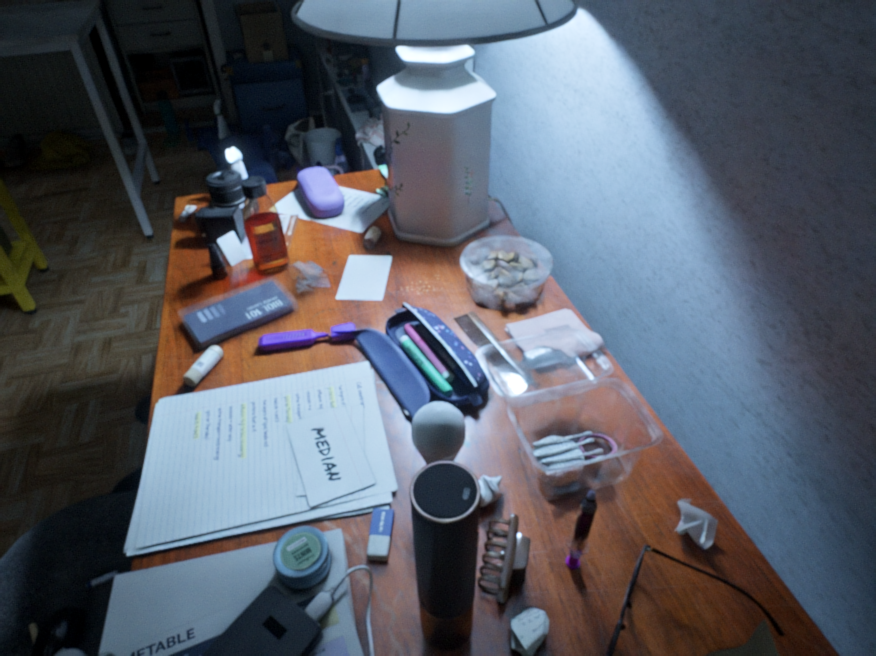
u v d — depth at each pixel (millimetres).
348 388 770
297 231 1088
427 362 788
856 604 606
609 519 622
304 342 836
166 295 942
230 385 785
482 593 564
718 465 784
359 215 1129
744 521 755
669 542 601
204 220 1022
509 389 770
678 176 749
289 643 486
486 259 951
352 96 2531
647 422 723
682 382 827
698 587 564
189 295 941
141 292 2200
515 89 1191
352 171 2862
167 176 2955
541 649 524
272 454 689
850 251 535
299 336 837
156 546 604
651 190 811
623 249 911
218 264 955
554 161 1083
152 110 3648
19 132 3242
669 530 611
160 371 808
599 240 978
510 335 849
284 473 668
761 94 598
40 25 2061
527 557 554
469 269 983
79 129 3316
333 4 757
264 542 609
